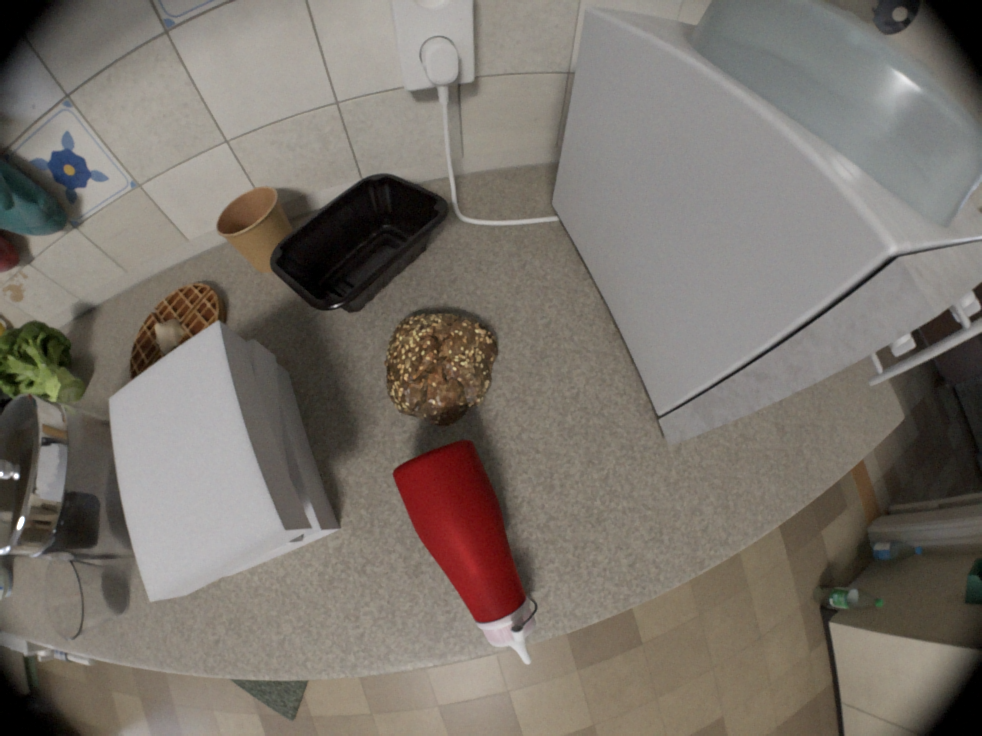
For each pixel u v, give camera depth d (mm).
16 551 100
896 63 257
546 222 418
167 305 354
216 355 212
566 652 896
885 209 84
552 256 393
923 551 662
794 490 275
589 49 213
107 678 654
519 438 306
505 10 256
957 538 512
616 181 259
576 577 256
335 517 274
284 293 375
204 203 352
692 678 817
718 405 211
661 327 261
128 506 161
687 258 207
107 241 313
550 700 822
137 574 230
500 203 433
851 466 280
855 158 102
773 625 862
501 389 326
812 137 102
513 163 458
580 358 339
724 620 899
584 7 260
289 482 213
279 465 212
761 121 113
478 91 348
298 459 264
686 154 172
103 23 110
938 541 592
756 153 124
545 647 906
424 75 284
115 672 680
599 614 241
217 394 200
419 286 375
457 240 404
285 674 210
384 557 262
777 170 117
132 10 119
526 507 281
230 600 235
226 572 179
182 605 225
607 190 278
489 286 374
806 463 286
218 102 249
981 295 814
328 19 220
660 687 815
